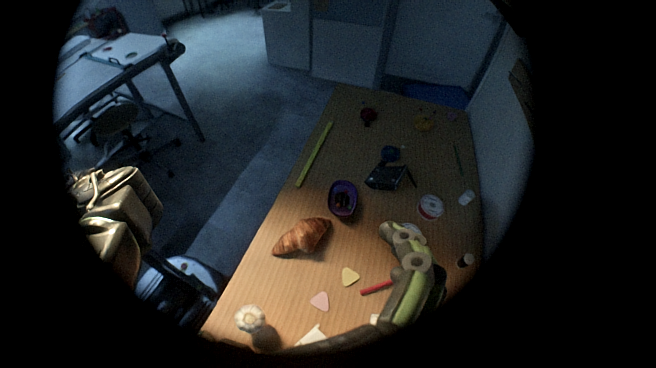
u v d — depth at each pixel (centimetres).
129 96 211.4
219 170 171.6
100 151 189.9
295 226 49.3
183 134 203.8
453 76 195.1
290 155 179.8
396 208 54.9
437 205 51.5
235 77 277.3
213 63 309.9
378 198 57.4
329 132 76.7
